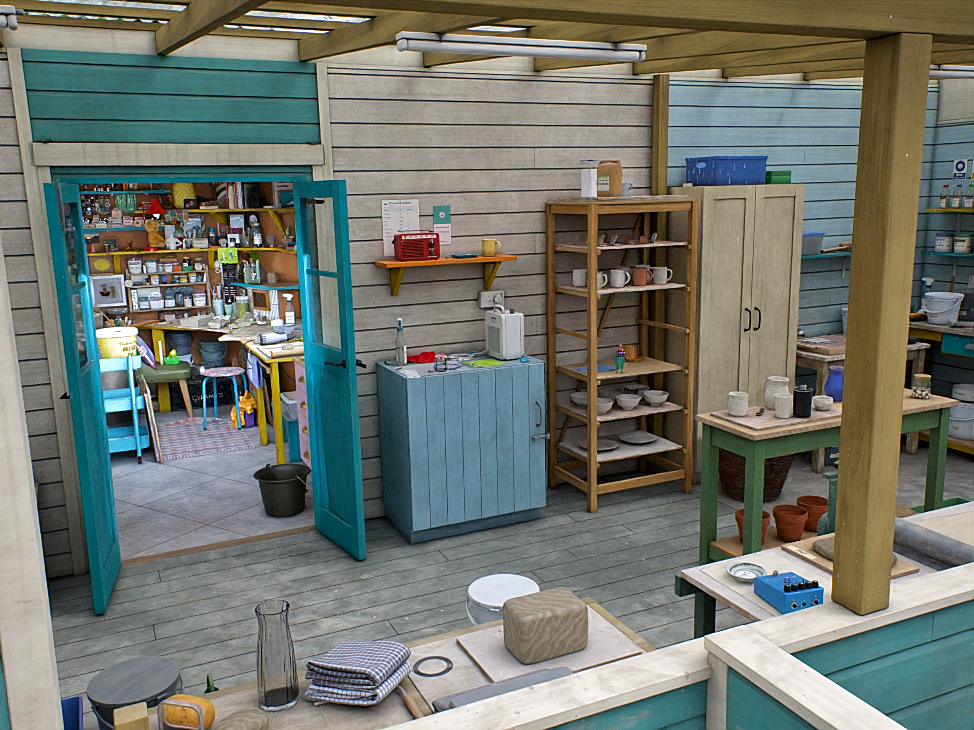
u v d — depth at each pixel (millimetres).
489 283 4922
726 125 5488
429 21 2795
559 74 4944
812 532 4057
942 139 6211
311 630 3693
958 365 6275
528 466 4717
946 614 1654
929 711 1681
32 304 4026
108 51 3995
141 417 7341
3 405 921
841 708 1205
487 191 4883
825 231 5986
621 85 5124
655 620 3709
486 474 4615
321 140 4437
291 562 4377
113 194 7374
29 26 3853
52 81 3911
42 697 988
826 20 1298
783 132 5687
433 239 4644
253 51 4253
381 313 4739
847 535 1562
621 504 5066
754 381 5415
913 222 1443
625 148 5209
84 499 3762
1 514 938
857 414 1513
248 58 4248
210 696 1806
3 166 3887
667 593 3951
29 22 3843
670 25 1240
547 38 3427
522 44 2909
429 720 1279
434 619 3759
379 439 4860
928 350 6443
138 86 4056
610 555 4369
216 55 4186
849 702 1218
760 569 2169
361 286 4670
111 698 2786
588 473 4918
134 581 4212
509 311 4819
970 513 2557
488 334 4842
